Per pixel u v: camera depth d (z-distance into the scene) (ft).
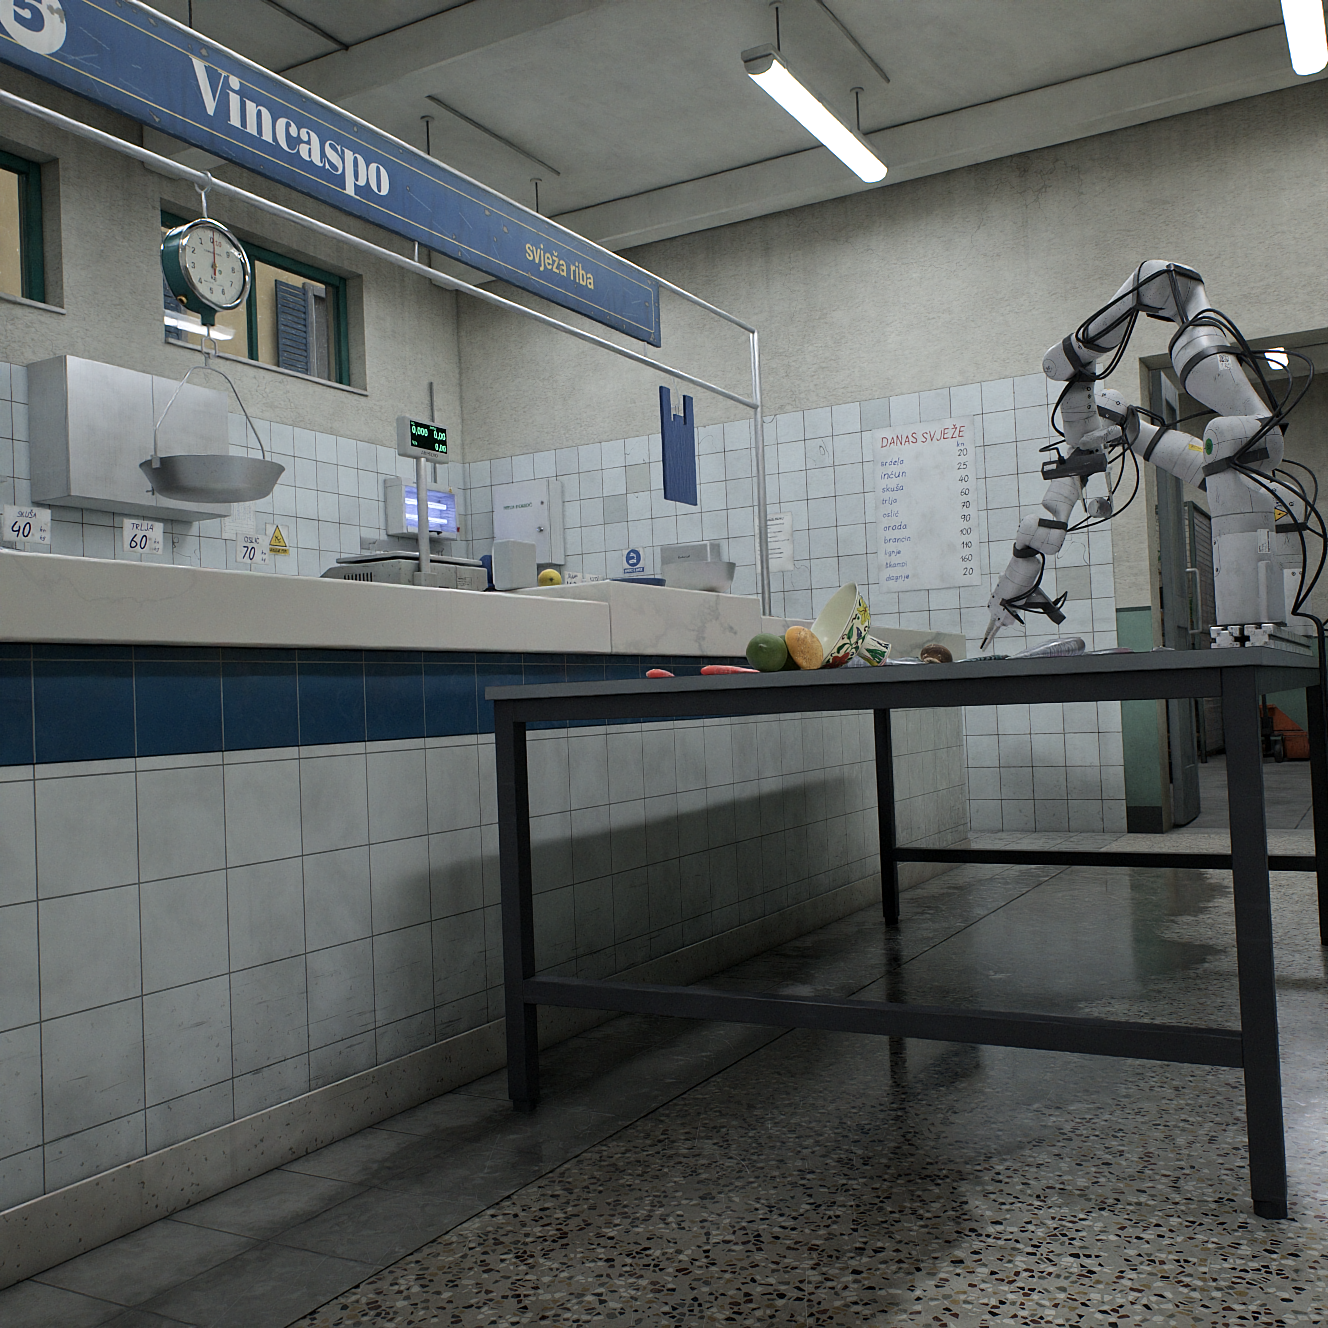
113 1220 5.579
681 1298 4.822
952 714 16.338
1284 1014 8.521
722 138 20.272
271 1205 5.898
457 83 16.772
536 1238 5.420
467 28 16.060
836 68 18.176
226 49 9.927
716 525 22.396
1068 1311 4.604
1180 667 5.461
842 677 6.180
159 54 9.372
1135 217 19.094
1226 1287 4.741
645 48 17.398
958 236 20.376
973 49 17.812
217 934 6.165
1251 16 17.274
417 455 10.309
